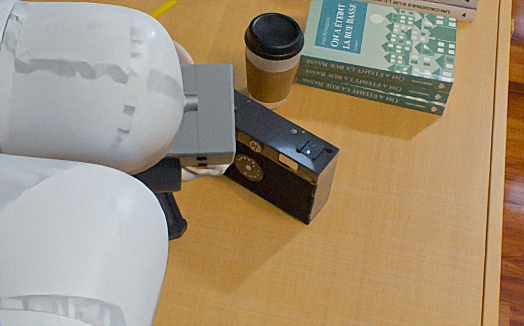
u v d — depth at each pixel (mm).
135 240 362
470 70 1128
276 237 948
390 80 1050
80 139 408
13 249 341
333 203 981
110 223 357
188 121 525
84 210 356
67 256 342
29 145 419
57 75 401
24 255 339
